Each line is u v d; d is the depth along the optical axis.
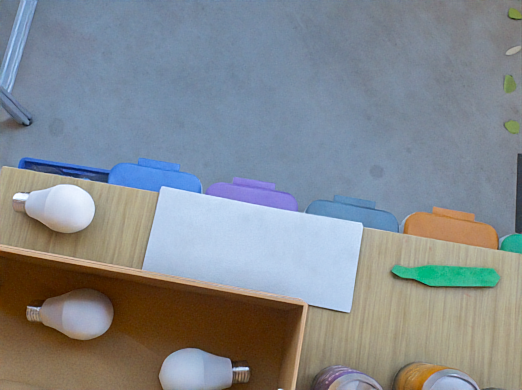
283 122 1.760
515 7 1.865
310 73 1.797
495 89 1.801
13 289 0.688
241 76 1.789
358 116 1.771
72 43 1.799
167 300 0.690
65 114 1.748
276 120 1.761
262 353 0.680
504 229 1.705
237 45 1.812
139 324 0.683
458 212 1.206
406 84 1.797
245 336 0.683
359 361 0.684
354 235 0.713
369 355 0.686
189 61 1.796
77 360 0.673
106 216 0.714
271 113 1.766
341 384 0.561
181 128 1.748
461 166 1.744
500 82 1.807
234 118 1.759
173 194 0.719
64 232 0.676
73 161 1.717
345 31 1.831
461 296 0.704
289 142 1.747
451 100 1.790
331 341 0.688
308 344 0.687
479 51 1.828
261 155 1.736
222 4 1.841
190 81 1.782
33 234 0.707
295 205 1.194
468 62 1.819
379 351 0.687
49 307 0.648
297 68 1.800
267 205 1.187
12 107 1.588
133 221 0.714
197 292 0.689
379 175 1.732
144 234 0.710
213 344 0.680
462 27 1.845
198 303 0.690
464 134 1.767
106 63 1.788
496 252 0.717
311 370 0.681
